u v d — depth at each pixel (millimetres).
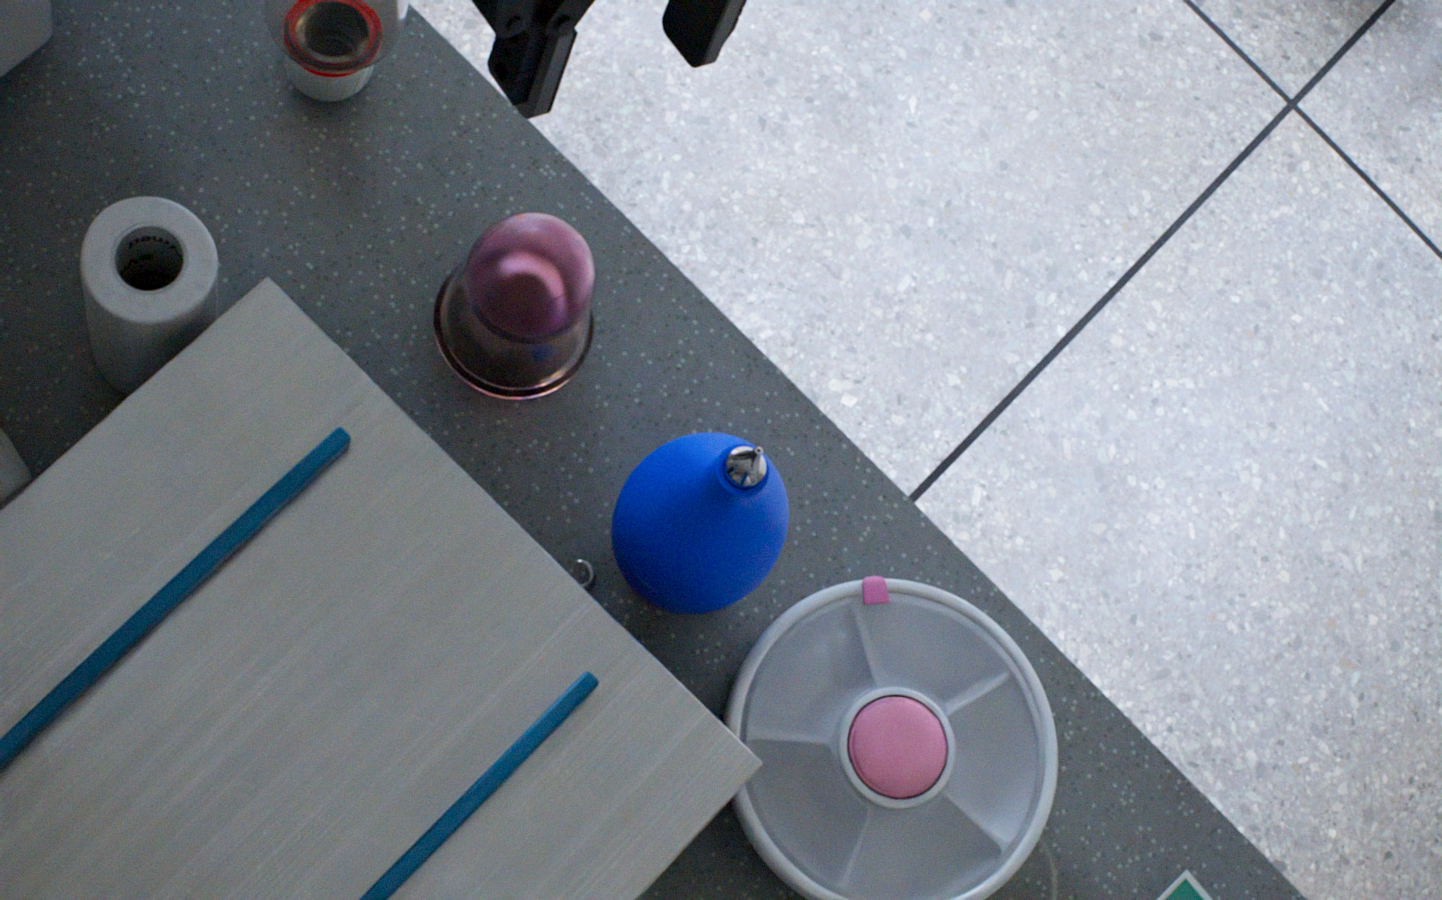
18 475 651
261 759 600
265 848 593
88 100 725
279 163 735
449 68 763
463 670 623
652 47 1817
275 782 599
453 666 623
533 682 627
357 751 608
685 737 633
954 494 1754
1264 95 1961
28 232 705
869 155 1835
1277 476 1835
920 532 750
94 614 601
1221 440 1832
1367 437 1871
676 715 634
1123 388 1824
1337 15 2016
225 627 610
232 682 605
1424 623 1826
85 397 693
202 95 736
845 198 1816
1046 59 1912
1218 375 1852
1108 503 1786
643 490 656
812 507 743
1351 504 1845
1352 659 1797
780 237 1789
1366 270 1928
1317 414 1865
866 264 1801
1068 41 1925
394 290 731
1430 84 2019
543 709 625
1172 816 740
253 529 613
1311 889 1721
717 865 696
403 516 633
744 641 722
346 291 727
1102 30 1938
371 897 588
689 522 640
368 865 598
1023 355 1810
